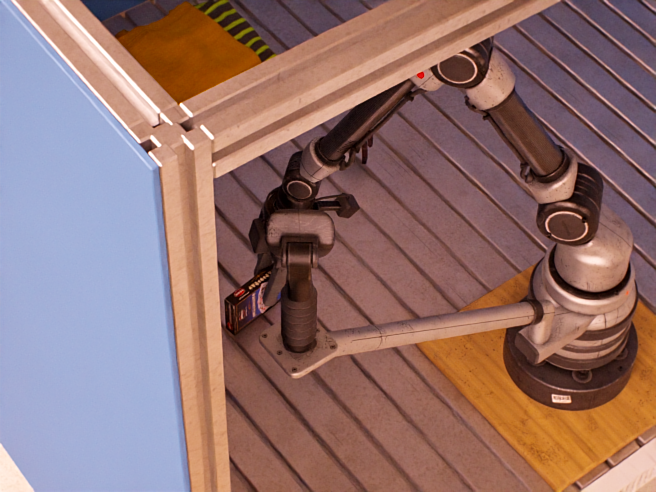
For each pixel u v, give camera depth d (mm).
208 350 1138
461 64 1622
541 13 2476
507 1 1080
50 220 1214
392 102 1716
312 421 1967
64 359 1400
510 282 2096
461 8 1057
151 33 2382
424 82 1664
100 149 1023
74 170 1096
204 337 1125
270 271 2039
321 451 1938
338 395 1994
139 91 1002
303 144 2276
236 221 2179
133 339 1171
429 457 1935
